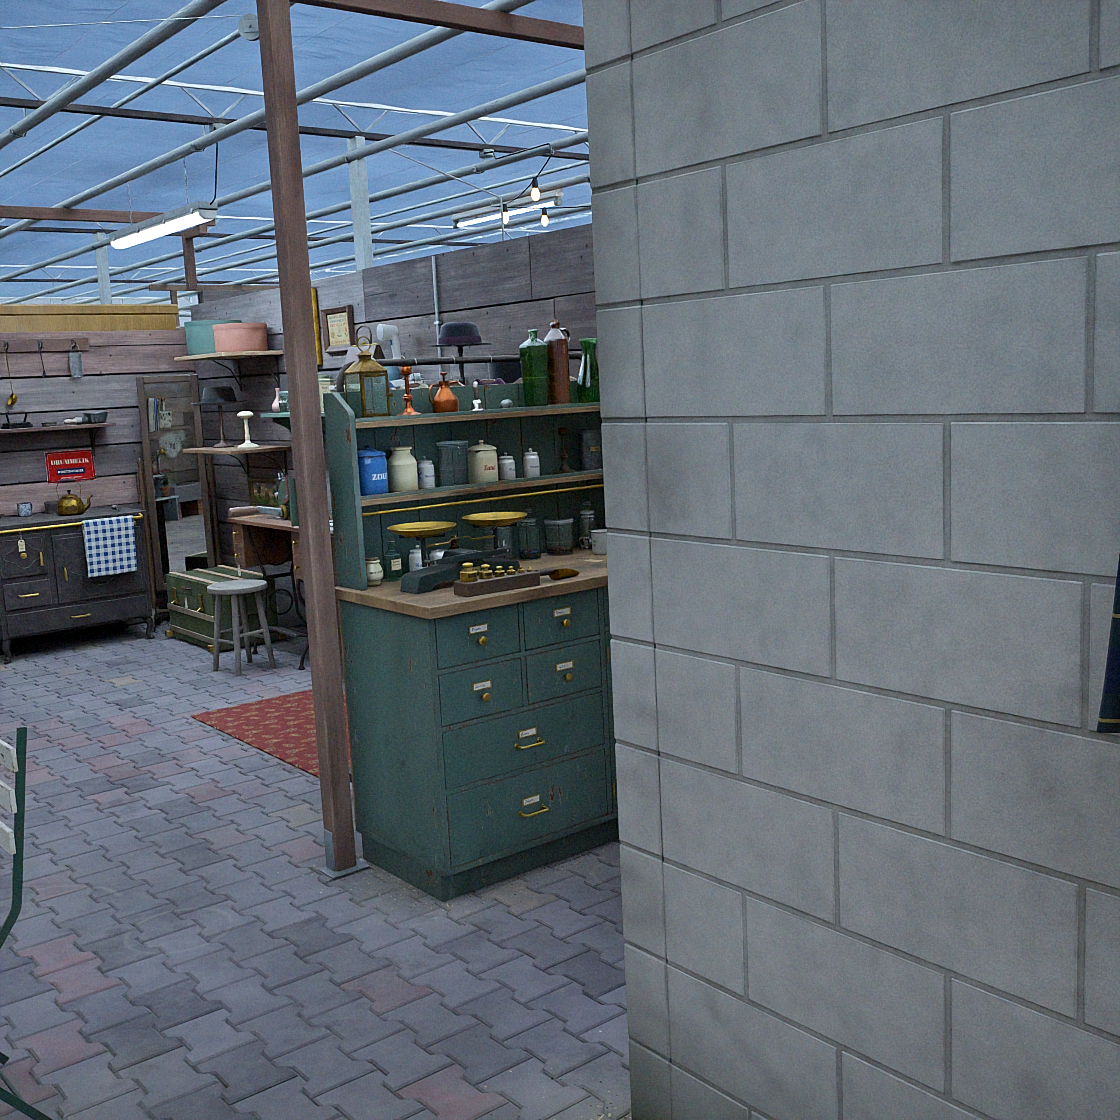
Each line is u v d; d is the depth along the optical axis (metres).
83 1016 2.964
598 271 2.147
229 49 5.153
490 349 5.536
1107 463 1.476
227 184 8.473
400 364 4.167
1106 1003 1.572
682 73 1.931
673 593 2.107
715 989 2.159
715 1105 2.199
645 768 2.226
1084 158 1.448
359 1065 2.688
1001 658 1.625
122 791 4.649
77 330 7.793
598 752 3.790
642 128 2.016
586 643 3.720
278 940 3.323
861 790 1.841
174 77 5.553
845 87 1.698
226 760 4.978
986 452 1.601
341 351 6.554
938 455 1.660
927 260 1.633
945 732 1.712
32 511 7.593
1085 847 1.566
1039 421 1.540
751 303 1.883
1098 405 1.475
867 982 1.882
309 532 3.600
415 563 3.804
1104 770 1.532
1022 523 1.574
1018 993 1.673
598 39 2.070
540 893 3.549
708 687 2.070
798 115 1.766
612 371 2.153
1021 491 1.570
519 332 5.352
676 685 2.133
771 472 1.898
